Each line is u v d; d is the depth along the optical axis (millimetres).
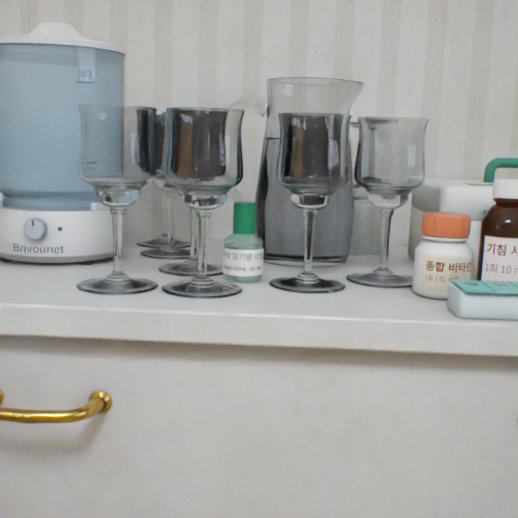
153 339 594
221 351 614
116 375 621
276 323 587
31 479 641
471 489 624
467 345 583
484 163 991
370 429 619
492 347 582
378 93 983
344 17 969
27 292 639
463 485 623
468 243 738
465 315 590
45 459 637
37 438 634
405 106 984
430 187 787
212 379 618
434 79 976
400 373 610
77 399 626
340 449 623
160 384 621
